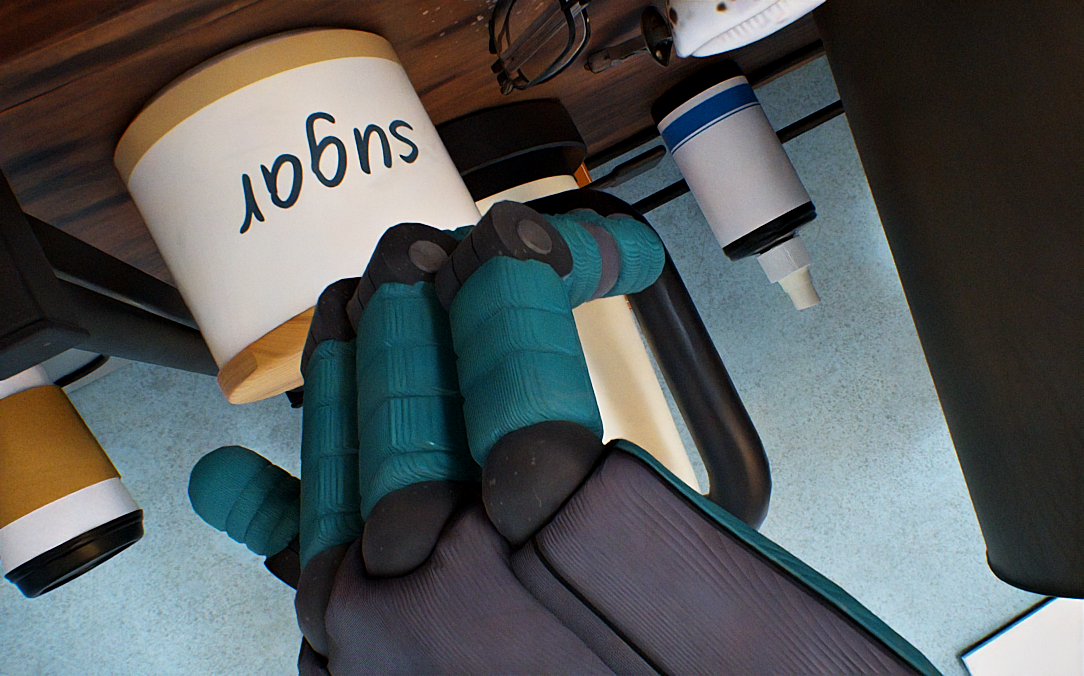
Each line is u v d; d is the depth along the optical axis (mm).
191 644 601
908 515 674
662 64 357
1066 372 356
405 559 103
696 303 669
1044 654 668
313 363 143
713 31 280
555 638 97
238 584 608
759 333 673
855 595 663
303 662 125
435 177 241
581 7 249
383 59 246
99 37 193
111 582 598
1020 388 373
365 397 121
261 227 220
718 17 274
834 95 699
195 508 170
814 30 559
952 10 350
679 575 91
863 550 667
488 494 97
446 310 127
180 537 606
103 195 269
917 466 679
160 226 234
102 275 426
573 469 94
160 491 608
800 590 96
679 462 415
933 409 685
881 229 693
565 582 92
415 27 267
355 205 223
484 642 98
